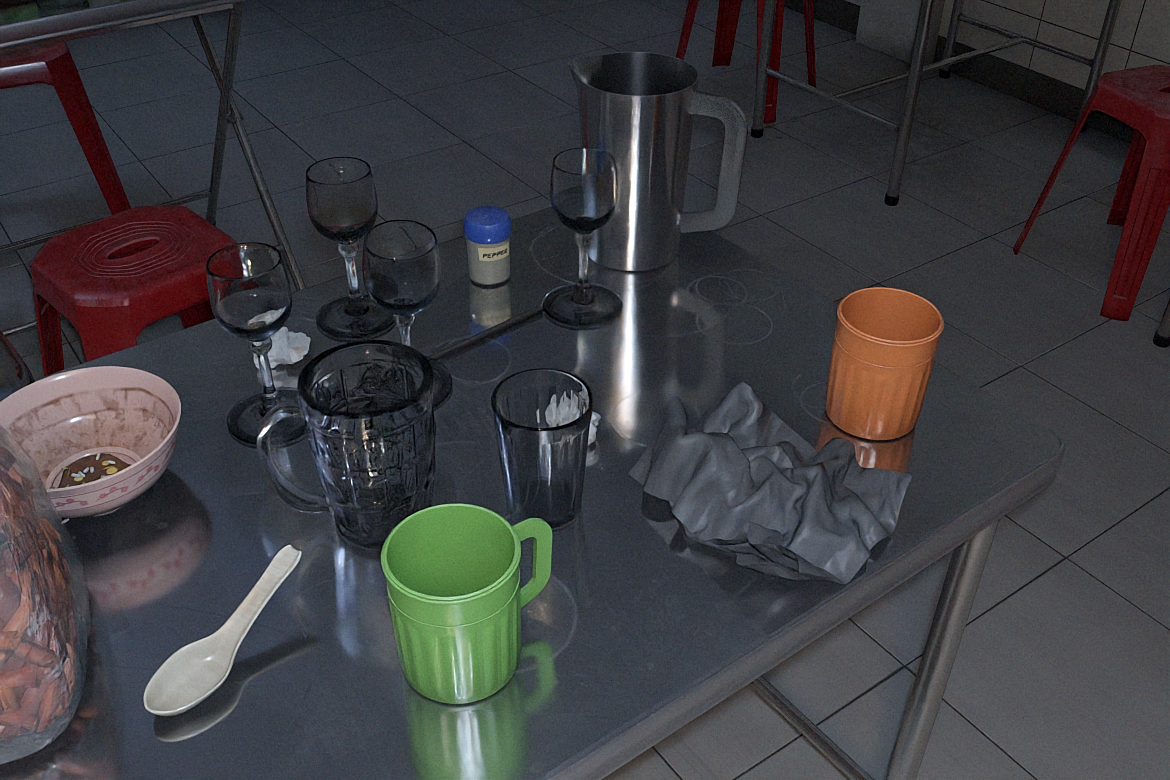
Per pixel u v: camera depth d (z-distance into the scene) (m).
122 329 1.667
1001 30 3.377
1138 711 1.615
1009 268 2.635
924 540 0.830
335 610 0.767
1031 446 0.918
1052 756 1.553
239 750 0.676
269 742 0.681
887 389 0.887
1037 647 1.711
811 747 1.564
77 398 0.886
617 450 0.908
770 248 2.695
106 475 0.863
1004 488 0.878
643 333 1.045
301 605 0.770
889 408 0.898
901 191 2.951
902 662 1.686
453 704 0.705
